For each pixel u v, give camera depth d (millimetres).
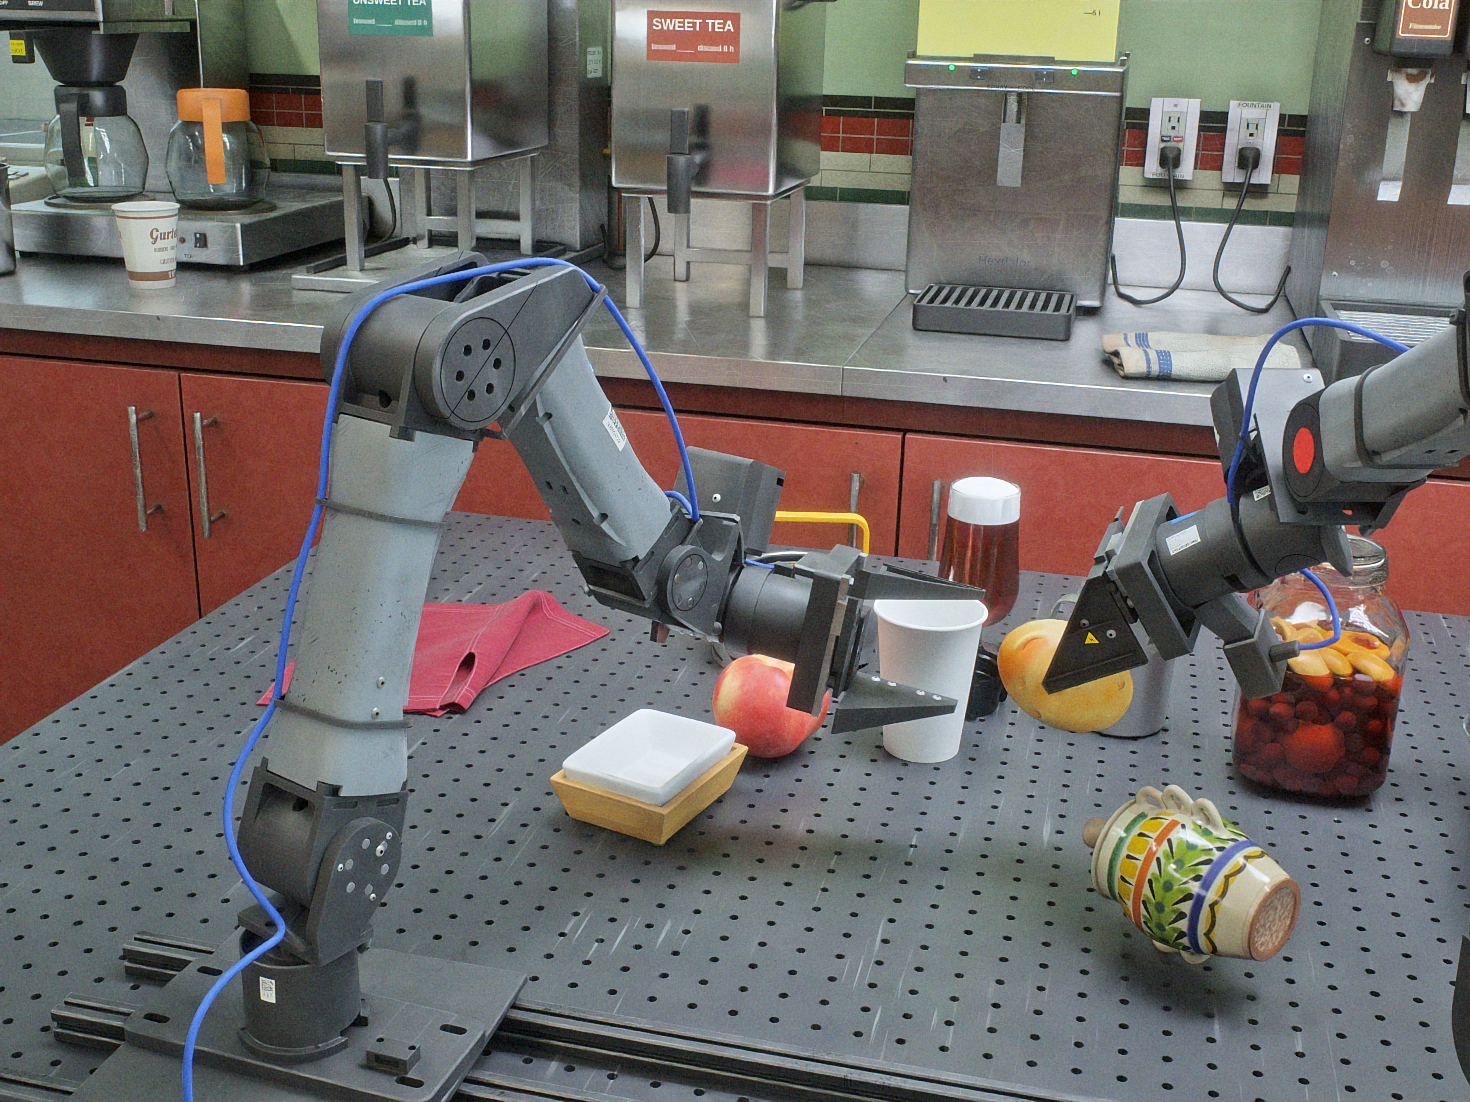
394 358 804
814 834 1159
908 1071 870
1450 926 1060
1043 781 1247
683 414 1916
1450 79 1822
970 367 1840
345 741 816
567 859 1116
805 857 1127
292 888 822
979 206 2137
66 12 2277
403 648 835
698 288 2297
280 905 862
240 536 2110
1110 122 2063
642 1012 949
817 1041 927
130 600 2185
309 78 2663
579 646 1479
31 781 1204
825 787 1228
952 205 2145
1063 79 1958
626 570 982
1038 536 1844
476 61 2110
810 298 2242
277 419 2042
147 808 1169
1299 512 960
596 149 2488
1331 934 1048
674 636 1515
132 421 2045
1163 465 1784
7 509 2189
